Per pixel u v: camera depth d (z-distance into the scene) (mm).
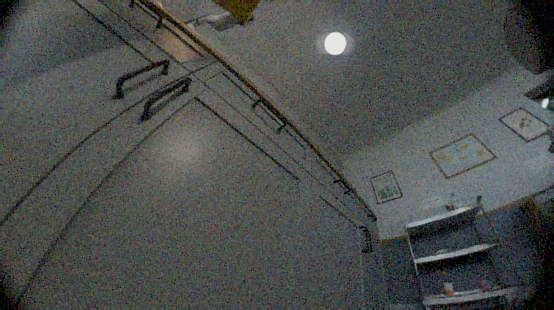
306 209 433
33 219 66
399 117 2075
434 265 968
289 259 311
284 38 1681
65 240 88
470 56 1055
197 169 261
